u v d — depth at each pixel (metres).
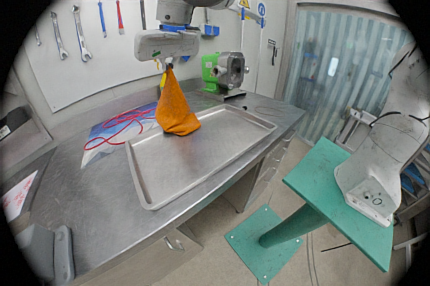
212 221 0.973
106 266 0.120
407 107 0.077
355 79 2.280
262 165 0.512
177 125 0.416
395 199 0.110
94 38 0.305
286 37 1.250
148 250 0.229
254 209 1.051
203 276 0.629
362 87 2.205
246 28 0.858
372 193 0.154
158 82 0.691
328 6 0.655
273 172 0.900
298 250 0.723
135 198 0.222
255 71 1.275
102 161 0.301
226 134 0.398
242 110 0.492
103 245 0.136
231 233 0.881
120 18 0.324
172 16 0.176
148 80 0.640
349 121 0.903
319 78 3.184
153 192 0.233
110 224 0.170
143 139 0.374
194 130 0.414
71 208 0.171
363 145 0.182
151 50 0.229
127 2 0.293
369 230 0.132
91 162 0.294
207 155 0.322
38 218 0.116
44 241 0.073
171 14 0.171
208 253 0.765
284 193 1.162
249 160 0.313
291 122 0.487
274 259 0.693
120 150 0.343
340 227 0.158
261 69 1.328
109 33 0.340
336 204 0.197
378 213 0.144
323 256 0.634
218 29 0.666
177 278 0.602
